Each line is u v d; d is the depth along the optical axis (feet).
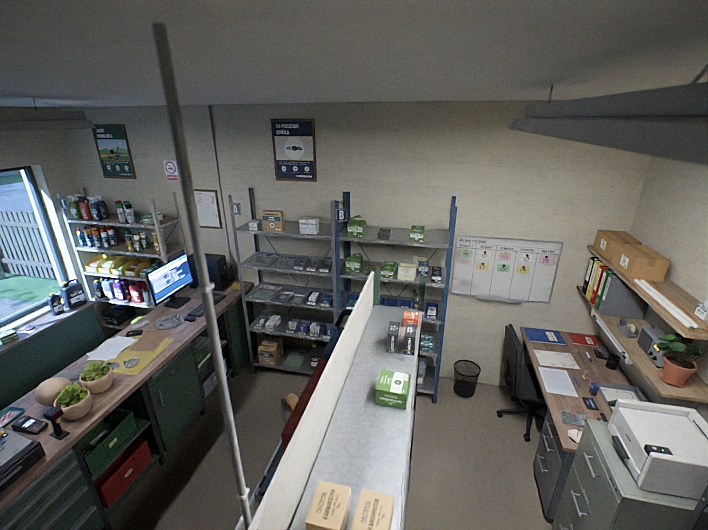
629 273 7.811
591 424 6.564
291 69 3.142
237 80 4.034
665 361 6.470
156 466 9.475
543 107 4.681
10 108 11.015
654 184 8.666
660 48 2.178
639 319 8.590
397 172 10.474
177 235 13.148
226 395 2.176
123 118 11.901
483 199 10.192
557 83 4.497
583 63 2.810
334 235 10.205
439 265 11.224
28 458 6.005
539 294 10.778
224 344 11.850
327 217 11.507
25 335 11.348
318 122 10.472
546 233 10.132
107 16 1.462
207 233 12.807
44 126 6.674
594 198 9.521
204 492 8.814
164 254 12.181
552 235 10.114
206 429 10.613
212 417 11.041
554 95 7.008
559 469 7.488
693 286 7.079
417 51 2.303
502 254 10.594
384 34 1.826
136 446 9.056
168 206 12.772
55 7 1.333
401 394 4.523
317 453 4.043
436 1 1.304
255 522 2.633
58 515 6.523
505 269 10.738
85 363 8.764
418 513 8.330
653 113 2.183
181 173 1.666
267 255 12.004
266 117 10.774
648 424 5.791
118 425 8.014
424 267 10.408
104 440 7.661
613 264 8.542
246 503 2.553
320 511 3.097
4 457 5.804
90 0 1.261
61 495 6.664
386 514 3.071
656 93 2.168
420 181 10.416
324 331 11.998
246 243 12.580
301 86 4.870
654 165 8.728
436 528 8.020
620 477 5.581
